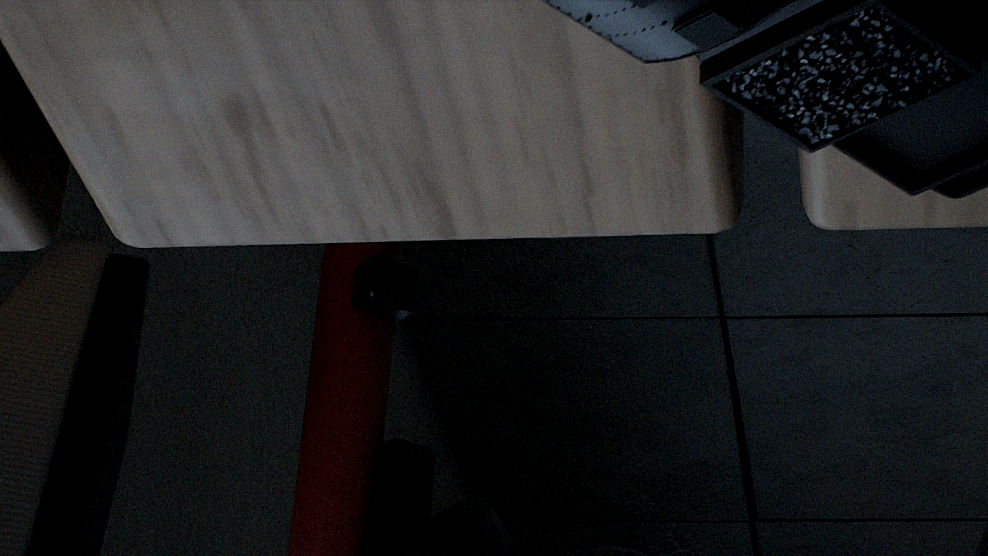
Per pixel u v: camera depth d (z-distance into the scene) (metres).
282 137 0.231
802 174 0.235
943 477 2.075
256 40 0.217
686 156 0.230
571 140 0.228
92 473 0.098
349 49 0.217
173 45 0.218
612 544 2.261
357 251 0.974
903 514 2.153
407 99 0.224
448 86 0.221
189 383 1.309
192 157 0.236
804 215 1.694
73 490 0.097
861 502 2.135
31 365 0.101
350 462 0.929
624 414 2.004
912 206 0.235
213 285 1.359
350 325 0.958
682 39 0.168
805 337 1.859
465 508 0.938
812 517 2.173
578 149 0.230
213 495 1.351
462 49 0.216
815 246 1.732
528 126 0.227
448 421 2.041
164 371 1.265
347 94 0.224
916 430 1.995
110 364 0.104
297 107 0.226
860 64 0.174
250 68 0.221
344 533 0.915
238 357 1.408
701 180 0.233
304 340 1.565
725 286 1.795
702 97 0.221
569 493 2.160
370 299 0.952
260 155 0.234
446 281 1.820
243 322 1.420
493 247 1.767
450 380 1.970
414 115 0.226
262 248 1.465
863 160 0.189
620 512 2.190
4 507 0.094
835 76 0.176
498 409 2.013
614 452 2.074
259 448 1.450
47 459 0.097
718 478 2.107
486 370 1.949
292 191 0.240
